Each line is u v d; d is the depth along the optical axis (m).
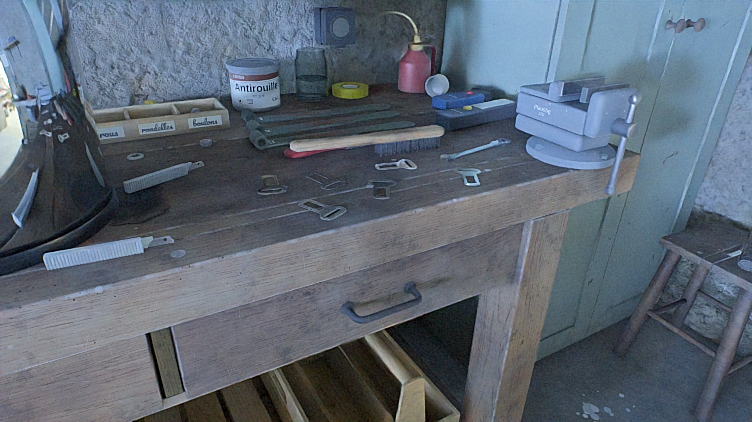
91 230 0.537
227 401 1.086
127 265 0.491
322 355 1.252
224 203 0.620
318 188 0.669
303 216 0.594
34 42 0.445
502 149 0.830
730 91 1.392
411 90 1.169
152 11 0.950
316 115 0.970
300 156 0.763
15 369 0.449
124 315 0.480
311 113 0.979
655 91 1.209
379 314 0.631
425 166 0.751
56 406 0.497
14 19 0.424
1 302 0.434
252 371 0.609
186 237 0.545
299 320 0.613
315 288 0.604
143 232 0.550
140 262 0.496
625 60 1.113
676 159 1.415
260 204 0.620
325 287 0.612
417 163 0.762
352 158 0.774
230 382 0.599
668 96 1.246
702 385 1.517
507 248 0.768
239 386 1.125
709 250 1.361
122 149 0.783
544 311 0.883
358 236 0.589
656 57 1.153
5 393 0.465
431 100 1.115
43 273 0.475
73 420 0.513
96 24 0.915
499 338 0.885
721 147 1.553
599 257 1.413
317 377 1.195
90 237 0.535
